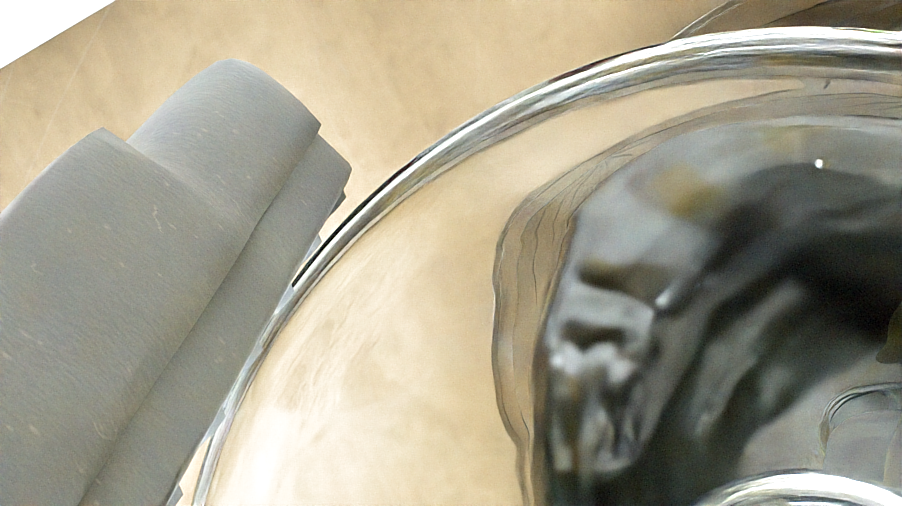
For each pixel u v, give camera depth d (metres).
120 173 0.107
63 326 0.093
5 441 0.082
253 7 0.254
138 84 0.257
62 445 0.085
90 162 0.106
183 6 0.256
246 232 0.114
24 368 0.087
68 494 0.083
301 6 0.254
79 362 0.091
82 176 0.104
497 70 0.251
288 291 0.118
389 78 0.253
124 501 0.088
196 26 0.255
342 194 0.134
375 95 0.253
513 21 0.250
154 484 0.090
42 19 0.231
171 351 0.098
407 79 0.252
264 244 0.116
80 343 0.093
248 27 0.255
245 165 0.120
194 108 0.124
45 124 0.258
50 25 0.240
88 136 0.108
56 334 0.092
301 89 0.254
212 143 0.120
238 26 0.255
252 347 0.107
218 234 0.110
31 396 0.086
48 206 0.100
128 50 0.257
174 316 0.100
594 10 0.249
